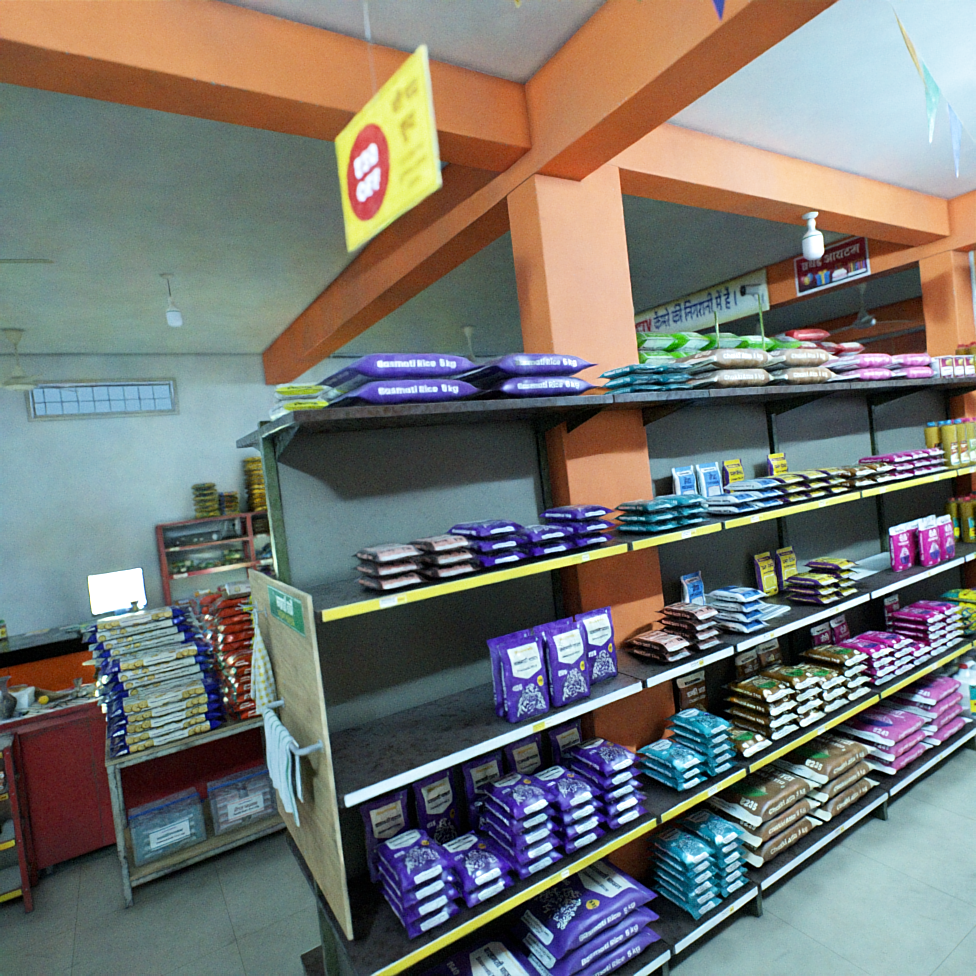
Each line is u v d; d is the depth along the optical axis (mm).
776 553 3114
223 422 6265
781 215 3388
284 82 1876
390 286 3583
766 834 2507
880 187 3697
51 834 3273
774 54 2339
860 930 2327
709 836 2393
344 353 6945
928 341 4332
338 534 2014
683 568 2848
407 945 1688
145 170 2659
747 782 2685
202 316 4914
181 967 2522
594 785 2144
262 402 6468
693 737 2395
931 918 2346
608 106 2002
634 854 2511
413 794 2121
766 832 2508
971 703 3508
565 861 1963
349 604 1603
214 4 1779
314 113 1974
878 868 2639
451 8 1921
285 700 1937
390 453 2117
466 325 6255
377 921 1791
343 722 2003
